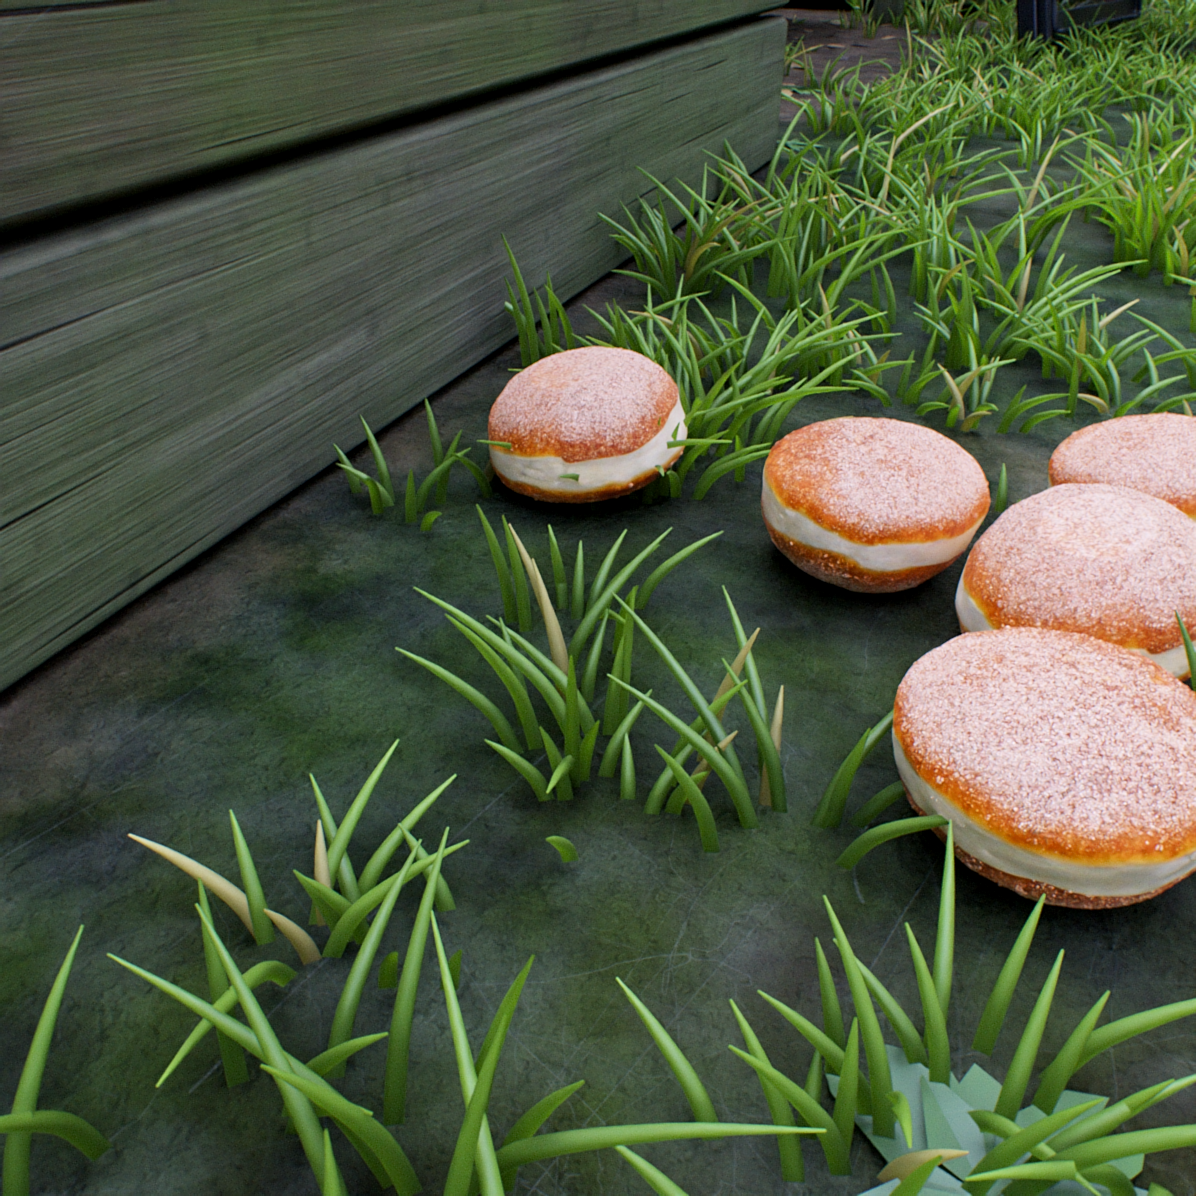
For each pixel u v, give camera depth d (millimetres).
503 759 371
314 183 485
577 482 494
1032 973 301
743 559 486
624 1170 252
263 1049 230
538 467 496
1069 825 285
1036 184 911
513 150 649
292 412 504
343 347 531
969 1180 220
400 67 527
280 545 489
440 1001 290
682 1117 263
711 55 943
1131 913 319
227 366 457
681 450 518
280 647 423
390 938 307
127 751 371
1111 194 860
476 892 322
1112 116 1532
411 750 374
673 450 509
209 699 395
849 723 391
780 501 444
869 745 341
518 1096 267
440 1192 247
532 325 662
